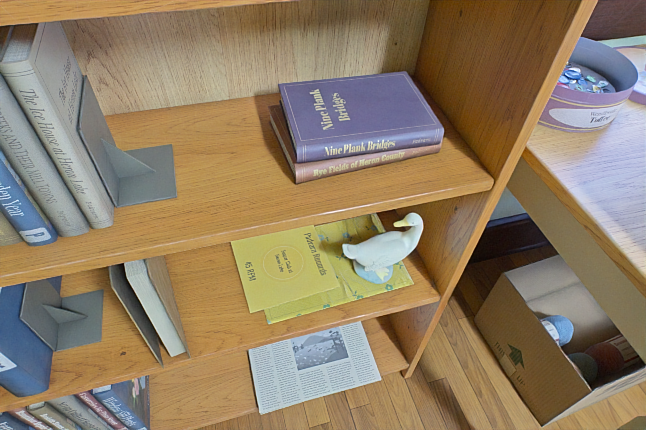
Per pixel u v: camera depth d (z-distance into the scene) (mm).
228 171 606
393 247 814
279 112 651
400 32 720
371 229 959
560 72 488
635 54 838
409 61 768
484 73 594
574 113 669
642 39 934
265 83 719
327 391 1050
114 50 613
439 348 1239
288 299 834
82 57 607
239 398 1046
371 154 600
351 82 655
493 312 1188
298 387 1054
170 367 755
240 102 715
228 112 696
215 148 637
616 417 1132
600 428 1113
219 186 586
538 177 723
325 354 1111
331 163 585
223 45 652
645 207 591
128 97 670
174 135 653
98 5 313
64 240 518
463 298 1351
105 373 733
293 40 677
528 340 1073
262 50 675
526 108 528
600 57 758
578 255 671
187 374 1079
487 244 1385
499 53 556
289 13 644
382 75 672
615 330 1293
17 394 693
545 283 1283
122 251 511
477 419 1116
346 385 1061
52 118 413
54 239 514
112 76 639
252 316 812
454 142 667
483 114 613
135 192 569
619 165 646
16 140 413
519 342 1109
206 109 699
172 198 569
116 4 316
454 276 798
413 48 750
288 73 717
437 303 880
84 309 805
